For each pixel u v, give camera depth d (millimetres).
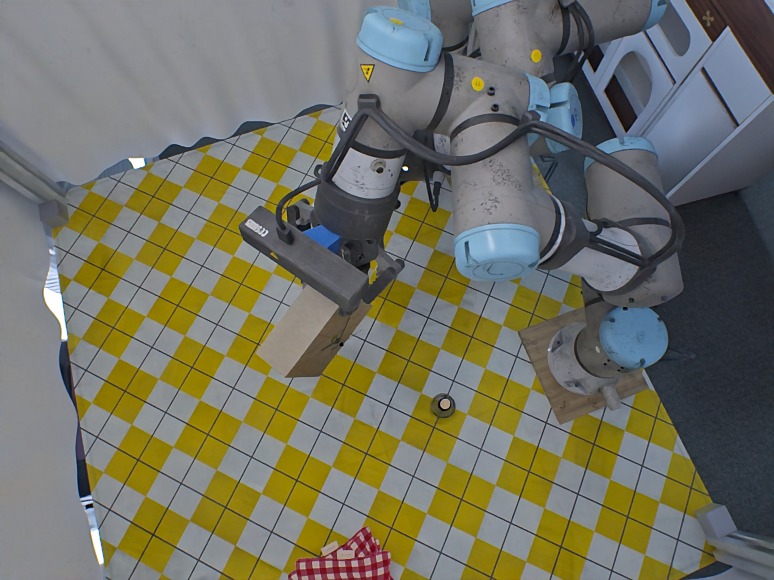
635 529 757
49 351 822
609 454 794
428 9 565
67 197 948
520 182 342
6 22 643
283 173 966
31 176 845
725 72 1374
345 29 868
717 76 1405
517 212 332
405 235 922
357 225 426
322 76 939
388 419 812
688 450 1650
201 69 826
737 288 1842
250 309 874
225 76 879
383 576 695
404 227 927
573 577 735
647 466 788
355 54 348
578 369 759
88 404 818
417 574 737
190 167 970
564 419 803
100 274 895
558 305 878
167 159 976
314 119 1008
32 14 642
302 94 976
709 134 1496
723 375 1734
